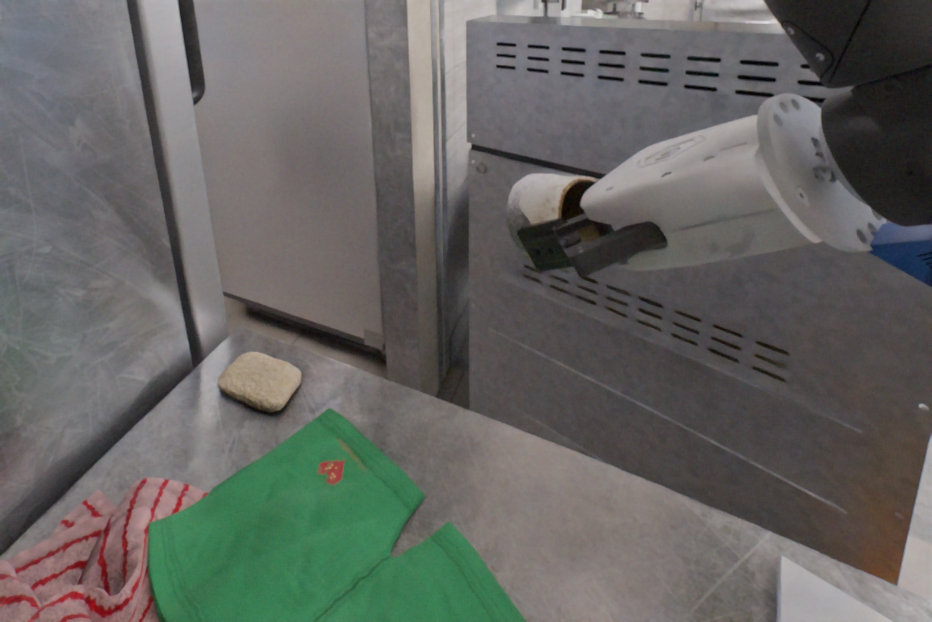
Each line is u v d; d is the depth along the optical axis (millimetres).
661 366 1008
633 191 268
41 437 434
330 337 1825
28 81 400
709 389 957
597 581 361
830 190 234
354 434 472
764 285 855
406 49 1189
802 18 210
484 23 1080
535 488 420
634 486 419
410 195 1292
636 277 999
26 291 412
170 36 522
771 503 936
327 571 361
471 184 1223
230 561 372
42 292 423
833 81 212
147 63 504
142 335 517
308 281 1681
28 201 408
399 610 338
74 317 450
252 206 1712
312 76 1451
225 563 371
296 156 1560
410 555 374
